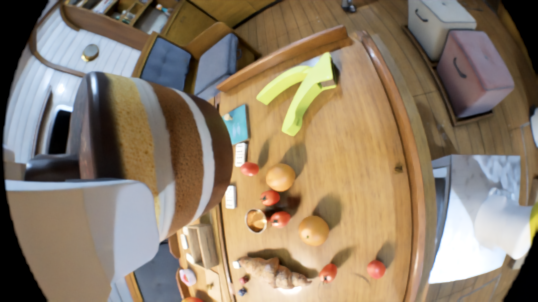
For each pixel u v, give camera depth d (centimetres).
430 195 19.3
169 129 5.2
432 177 19.5
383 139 23.4
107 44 69.8
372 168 23.8
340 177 26.4
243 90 42.0
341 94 28.2
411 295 12.7
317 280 24.8
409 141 18.1
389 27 81.9
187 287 46.6
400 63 78.5
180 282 45.3
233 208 36.6
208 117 8.1
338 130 27.7
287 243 29.4
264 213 28.3
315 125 30.2
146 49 82.5
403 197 20.3
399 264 18.0
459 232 21.8
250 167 31.1
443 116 62.0
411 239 18.1
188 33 120.2
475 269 12.9
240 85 43.0
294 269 27.6
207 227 39.9
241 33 171.4
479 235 15.6
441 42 45.2
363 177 24.4
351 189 25.1
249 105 39.9
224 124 9.4
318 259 25.7
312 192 28.6
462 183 24.3
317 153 29.2
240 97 42.2
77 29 34.4
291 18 132.6
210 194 7.9
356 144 25.8
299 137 31.6
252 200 35.3
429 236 17.8
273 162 33.8
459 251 19.9
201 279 42.4
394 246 19.4
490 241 10.2
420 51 67.5
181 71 111.5
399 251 18.7
